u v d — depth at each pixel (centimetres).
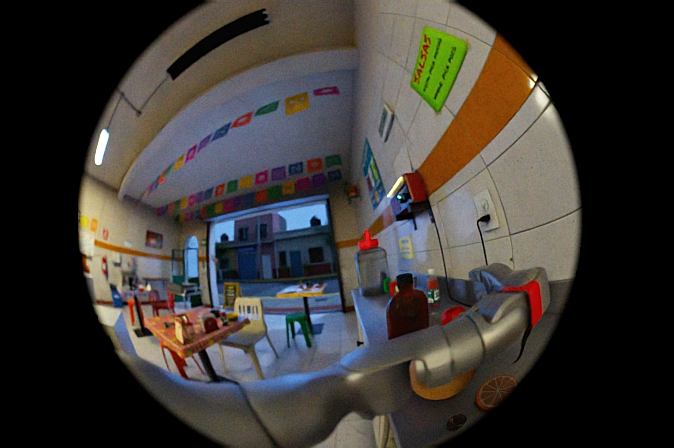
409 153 68.0
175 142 124.7
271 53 74.7
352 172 269.2
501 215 22.5
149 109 50.6
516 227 17.2
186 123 95.9
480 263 31.1
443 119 36.1
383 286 71.8
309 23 49.6
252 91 111.8
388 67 52.0
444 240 51.8
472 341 5.3
